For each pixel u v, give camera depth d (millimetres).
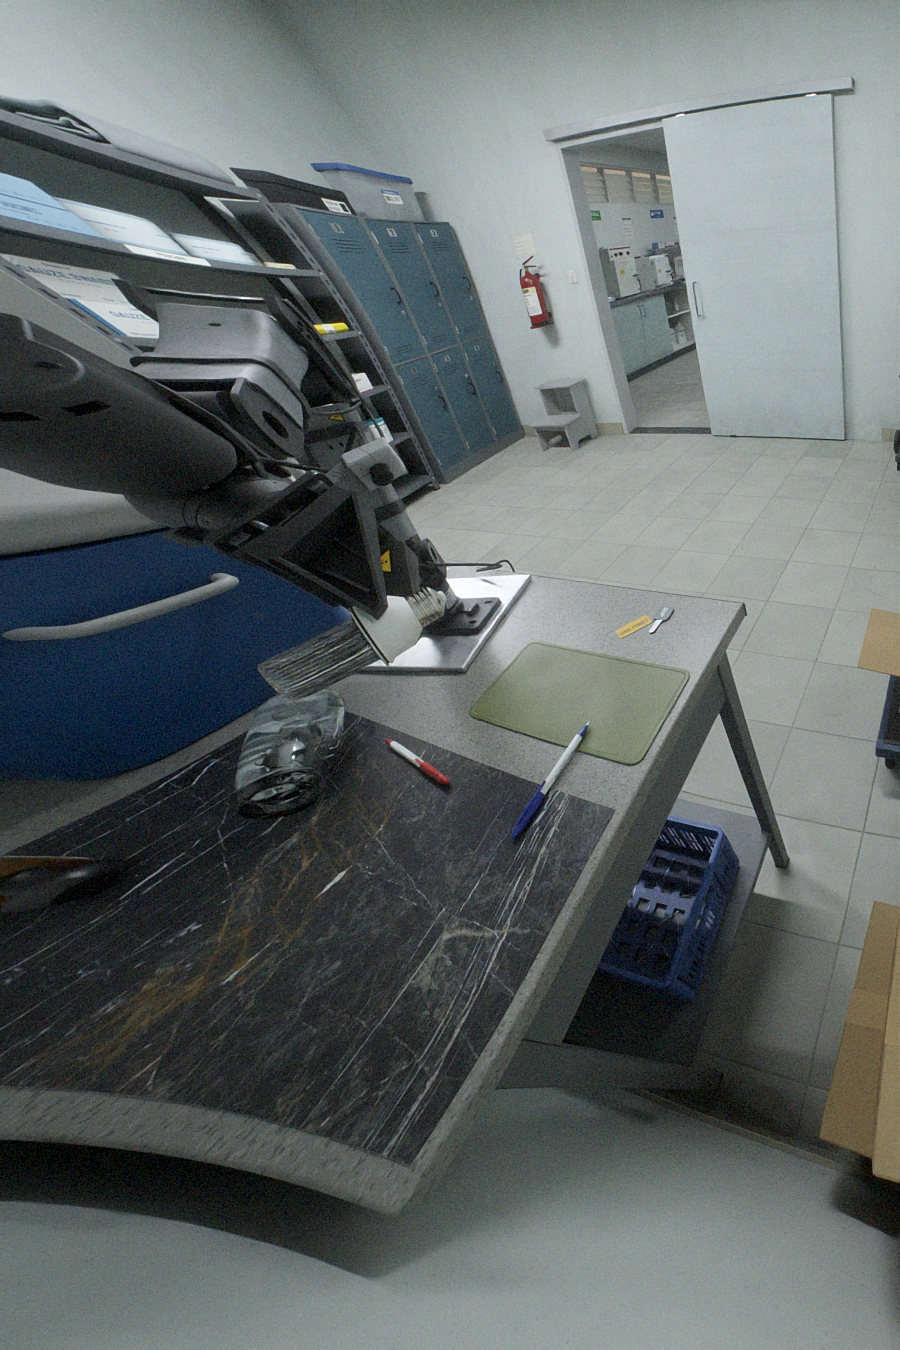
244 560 261
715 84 2240
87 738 460
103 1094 303
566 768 490
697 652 627
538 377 3676
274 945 345
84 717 457
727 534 2521
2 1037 333
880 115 2217
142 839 423
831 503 2741
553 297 3217
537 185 2720
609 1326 252
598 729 529
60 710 449
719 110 2284
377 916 357
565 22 2190
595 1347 241
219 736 515
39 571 434
